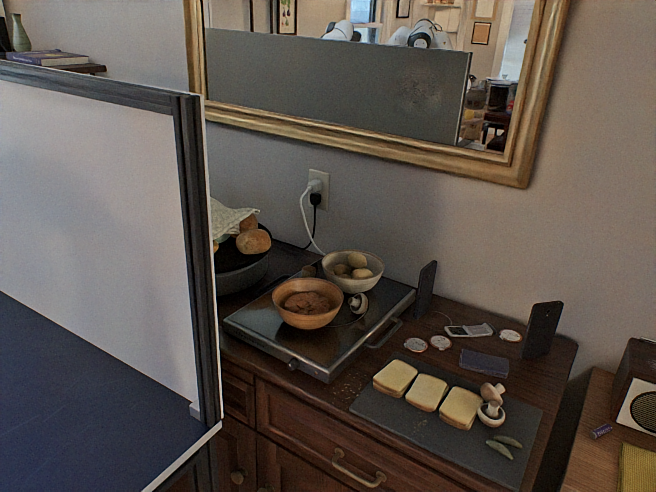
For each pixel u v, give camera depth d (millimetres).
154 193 853
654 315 1035
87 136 900
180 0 1460
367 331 1044
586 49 941
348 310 1109
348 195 1365
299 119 1341
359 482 951
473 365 1005
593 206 1028
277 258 1415
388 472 896
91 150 909
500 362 1014
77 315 1175
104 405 1012
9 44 1967
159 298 960
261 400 1036
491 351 1072
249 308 1100
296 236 1527
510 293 1198
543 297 1155
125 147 852
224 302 1200
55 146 969
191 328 937
